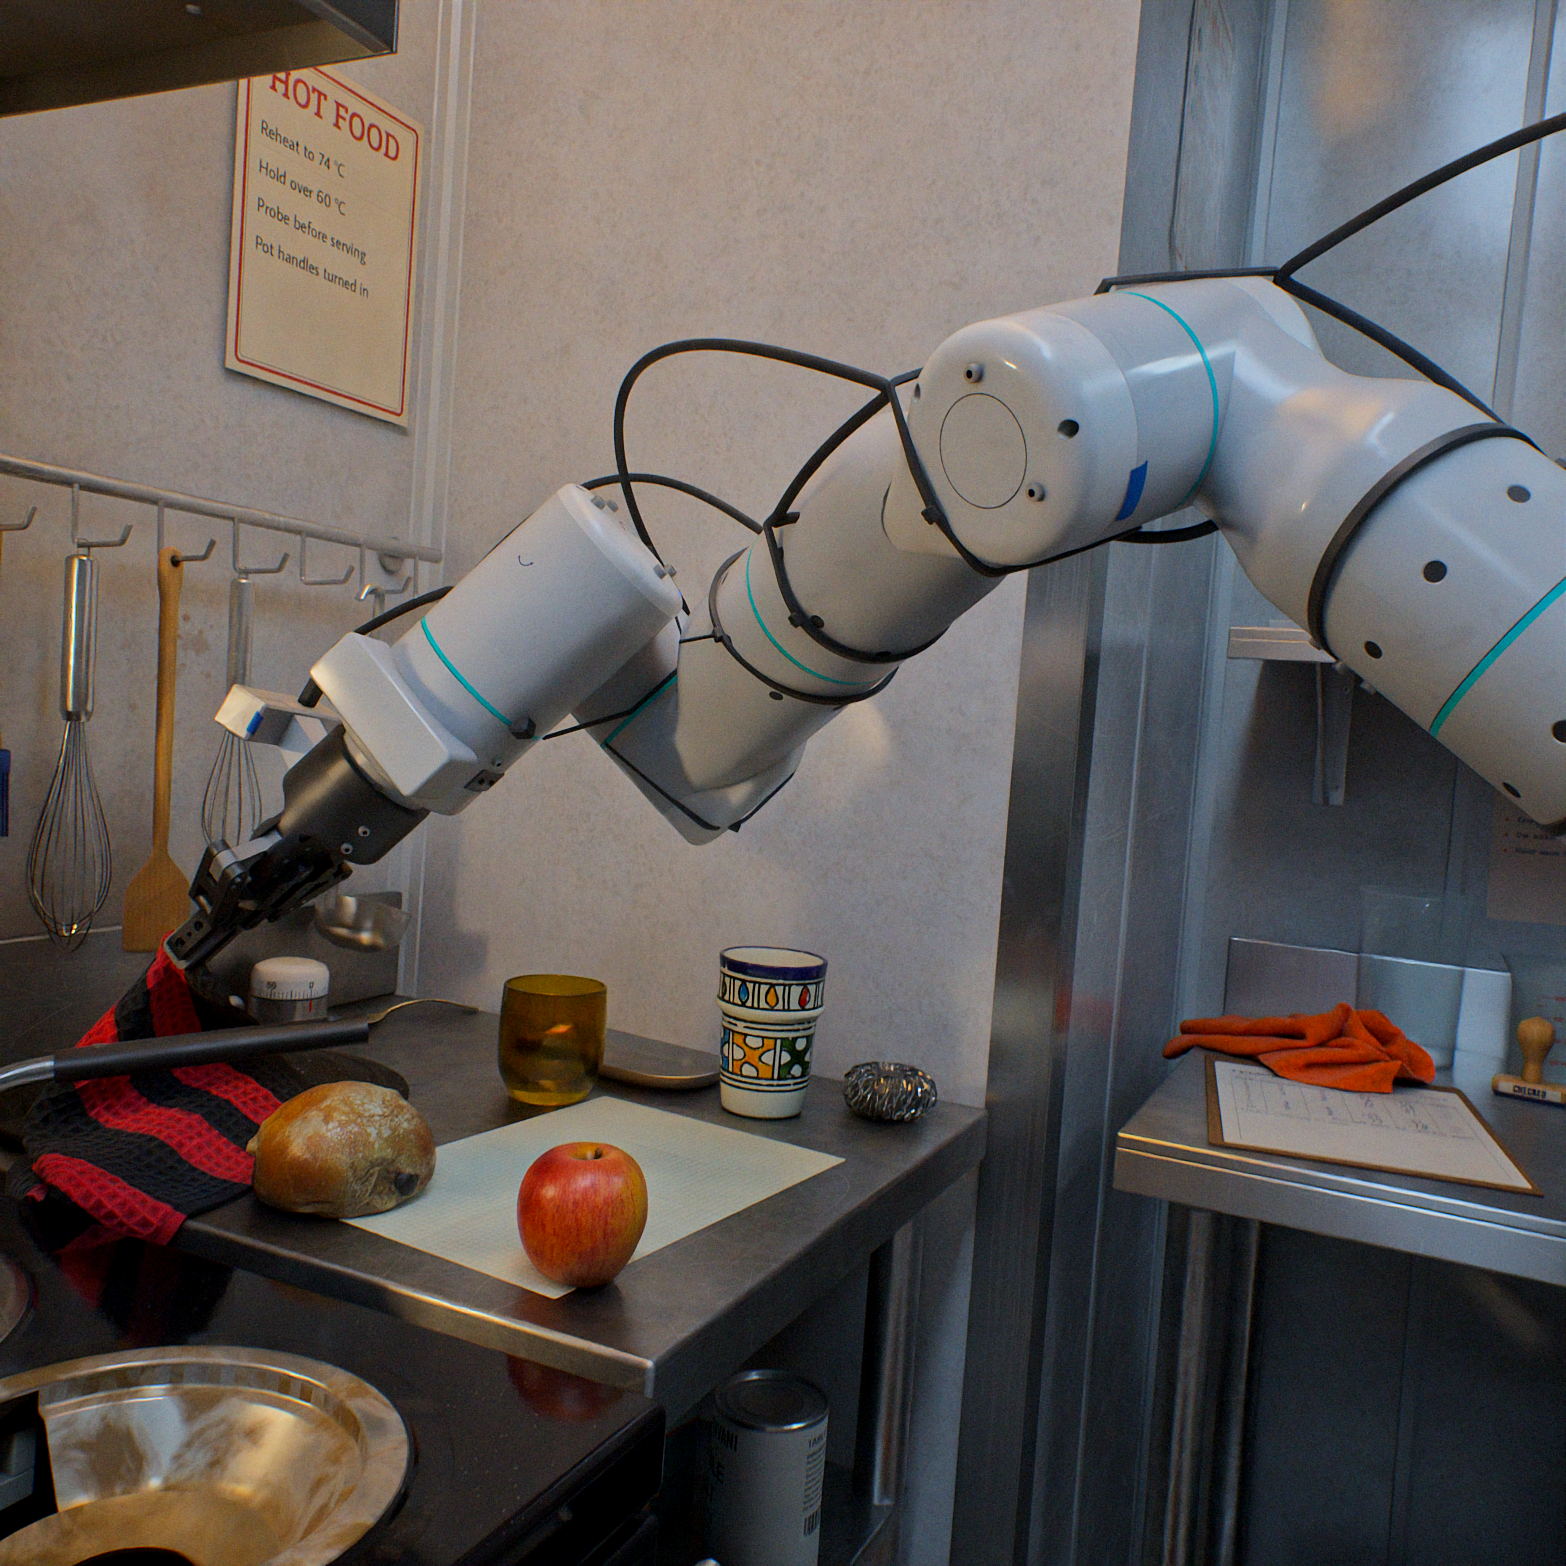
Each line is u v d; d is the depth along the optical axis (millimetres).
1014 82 1108
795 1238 793
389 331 1288
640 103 1256
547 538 764
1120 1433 1529
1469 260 1507
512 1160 890
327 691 767
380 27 649
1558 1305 1477
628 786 1266
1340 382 564
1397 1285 1543
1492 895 1499
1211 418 572
